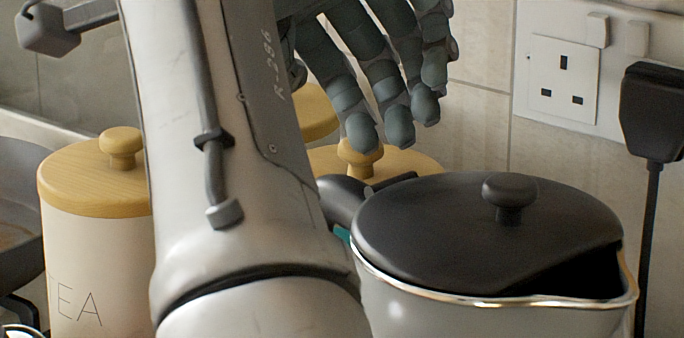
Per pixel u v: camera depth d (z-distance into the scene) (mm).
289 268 552
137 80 615
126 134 949
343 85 891
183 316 534
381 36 889
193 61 588
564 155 1027
